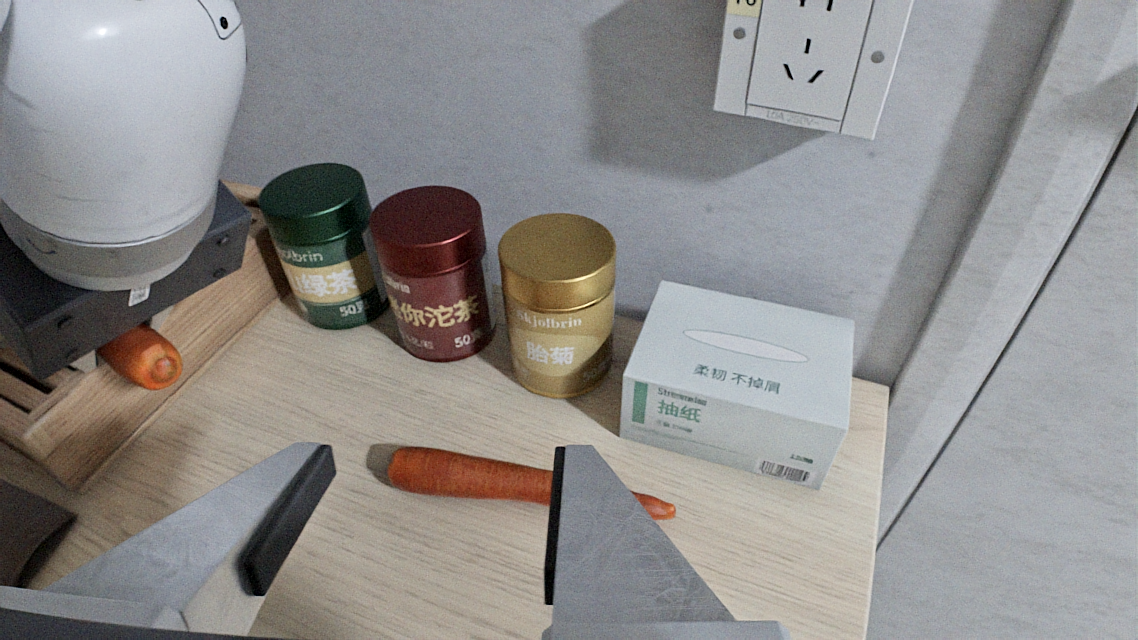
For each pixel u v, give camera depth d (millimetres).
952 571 589
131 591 75
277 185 442
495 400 440
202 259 264
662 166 417
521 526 371
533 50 395
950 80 319
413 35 417
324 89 475
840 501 384
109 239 193
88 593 74
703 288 472
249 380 450
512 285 383
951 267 382
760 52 313
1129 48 264
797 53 306
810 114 324
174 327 419
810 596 342
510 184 472
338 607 334
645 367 378
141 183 180
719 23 344
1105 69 274
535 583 346
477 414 431
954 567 584
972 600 609
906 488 519
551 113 420
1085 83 281
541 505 381
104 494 378
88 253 195
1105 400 407
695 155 403
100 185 171
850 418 431
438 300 422
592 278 374
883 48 290
